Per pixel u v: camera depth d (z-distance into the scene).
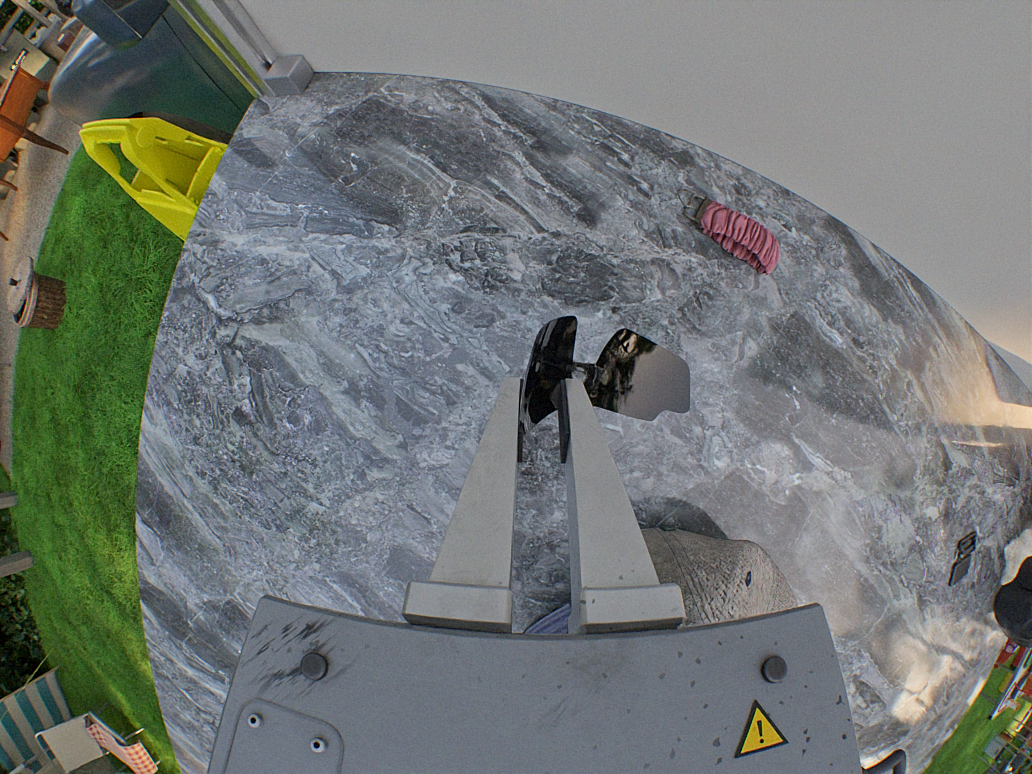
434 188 0.319
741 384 0.313
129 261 1.199
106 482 1.196
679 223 0.316
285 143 0.323
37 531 1.196
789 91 0.199
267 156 0.323
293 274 0.320
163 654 0.316
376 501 0.316
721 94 0.238
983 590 0.298
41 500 1.213
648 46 0.218
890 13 0.086
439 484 0.315
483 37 0.253
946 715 0.290
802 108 0.208
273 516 0.317
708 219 0.301
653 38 0.208
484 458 0.130
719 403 0.313
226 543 0.317
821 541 0.309
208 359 0.320
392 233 0.319
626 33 0.212
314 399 0.318
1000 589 0.292
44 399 1.210
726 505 0.311
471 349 0.316
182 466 0.319
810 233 0.314
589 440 0.136
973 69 0.071
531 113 0.319
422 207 0.319
